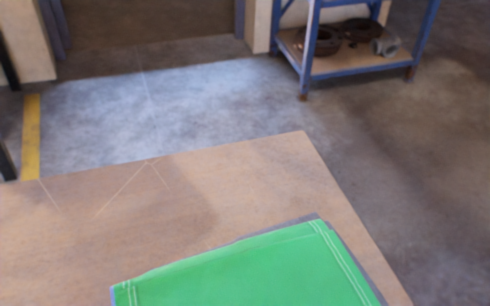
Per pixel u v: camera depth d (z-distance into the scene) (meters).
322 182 0.588
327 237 0.504
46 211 0.536
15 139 1.779
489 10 2.794
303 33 2.116
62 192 0.558
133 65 2.201
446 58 2.366
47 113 1.904
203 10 2.661
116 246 0.503
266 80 2.156
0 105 1.929
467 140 1.887
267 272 0.468
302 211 0.551
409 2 2.847
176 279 0.455
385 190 1.659
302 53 2.099
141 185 0.572
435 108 2.043
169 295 0.445
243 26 2.390
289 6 2.199
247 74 2.187
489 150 1.846
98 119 1.890
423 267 1.424
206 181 0.581
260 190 0.574
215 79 2.144
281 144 0.640
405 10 2.763
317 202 0.563
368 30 2.200
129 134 1.829
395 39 2.089
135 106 1.965
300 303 0.444
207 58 2.278
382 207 1.598
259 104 2.014
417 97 2.100
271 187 0.578
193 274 0.460
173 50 2.319
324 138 1.861
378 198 1.629
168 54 2.289
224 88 2.093
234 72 2.195
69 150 1.746
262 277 0.463
